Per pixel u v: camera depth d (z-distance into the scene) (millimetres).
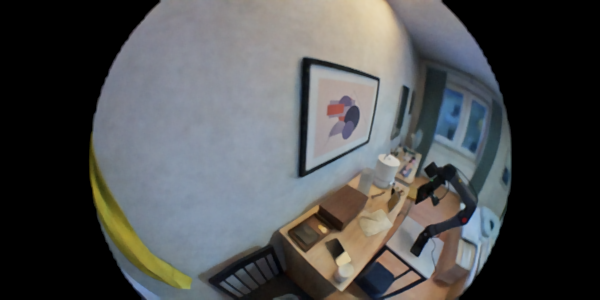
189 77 246
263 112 429
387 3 559
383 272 915
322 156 712
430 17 443
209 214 430
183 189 339
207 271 508
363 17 499
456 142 1831
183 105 266
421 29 775
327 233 687
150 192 260
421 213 1728
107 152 122
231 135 390
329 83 539
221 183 425
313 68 457
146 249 203
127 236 145
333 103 606
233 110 363
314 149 648
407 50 1126
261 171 519
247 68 334
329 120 635
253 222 597
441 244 532
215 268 539
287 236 690
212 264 517
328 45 464
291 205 736
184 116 278
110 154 133
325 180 865
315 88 504
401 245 615
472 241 600
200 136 328
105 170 119
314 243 654
